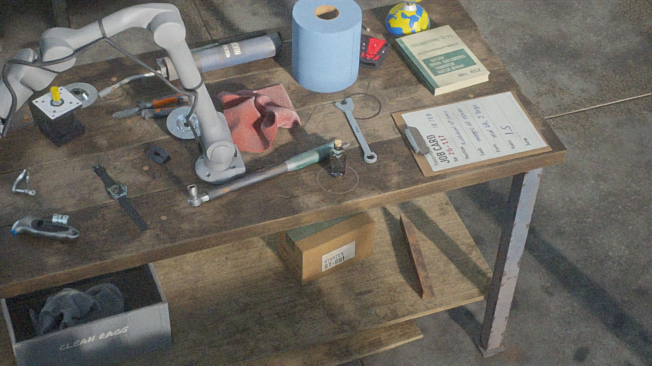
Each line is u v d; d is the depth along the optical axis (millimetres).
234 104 2830
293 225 2638
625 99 4249
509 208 3007
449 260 3379
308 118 2844
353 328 3193
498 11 4600
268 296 3263
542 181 3933
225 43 3011
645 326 3508
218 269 3327
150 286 3211
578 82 4307
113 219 2587
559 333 3479
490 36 4485
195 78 2472
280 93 2904
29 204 2612
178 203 2628
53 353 2956
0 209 2598
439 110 2872
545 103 4217
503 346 3431
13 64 2340
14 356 3091
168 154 2710
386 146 2782
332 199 2652
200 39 4415
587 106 4213
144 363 3089
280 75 2955
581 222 3804
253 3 4586
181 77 2463
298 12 2832
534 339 3460
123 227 2571
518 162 2763
